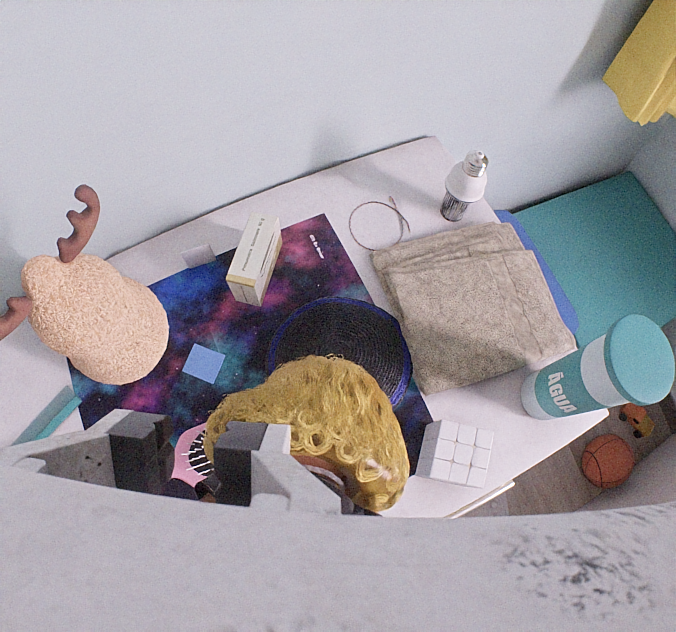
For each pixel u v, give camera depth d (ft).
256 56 1.083
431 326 1.412
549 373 1.180
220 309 1.539
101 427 0.279
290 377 0.376
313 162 1.680
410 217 1.609
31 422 1.460
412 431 1.365
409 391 1.405
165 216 1.618
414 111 1.579
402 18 1.097
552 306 1.428
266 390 0.359
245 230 1.412
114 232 1.563
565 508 3.530
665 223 2.828
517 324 1.396
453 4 1.079
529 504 3.584
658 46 1.141
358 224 1.612
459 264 1.476
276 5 0.935
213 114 1.238
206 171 1.480
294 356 1.361
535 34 1.288
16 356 1.548
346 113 1.465
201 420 1.423
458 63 1.368
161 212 1.585
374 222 1.611
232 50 1.032
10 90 0.827
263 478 0.241
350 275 1.545
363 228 1.605
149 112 1.123
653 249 2.759
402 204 1.629
